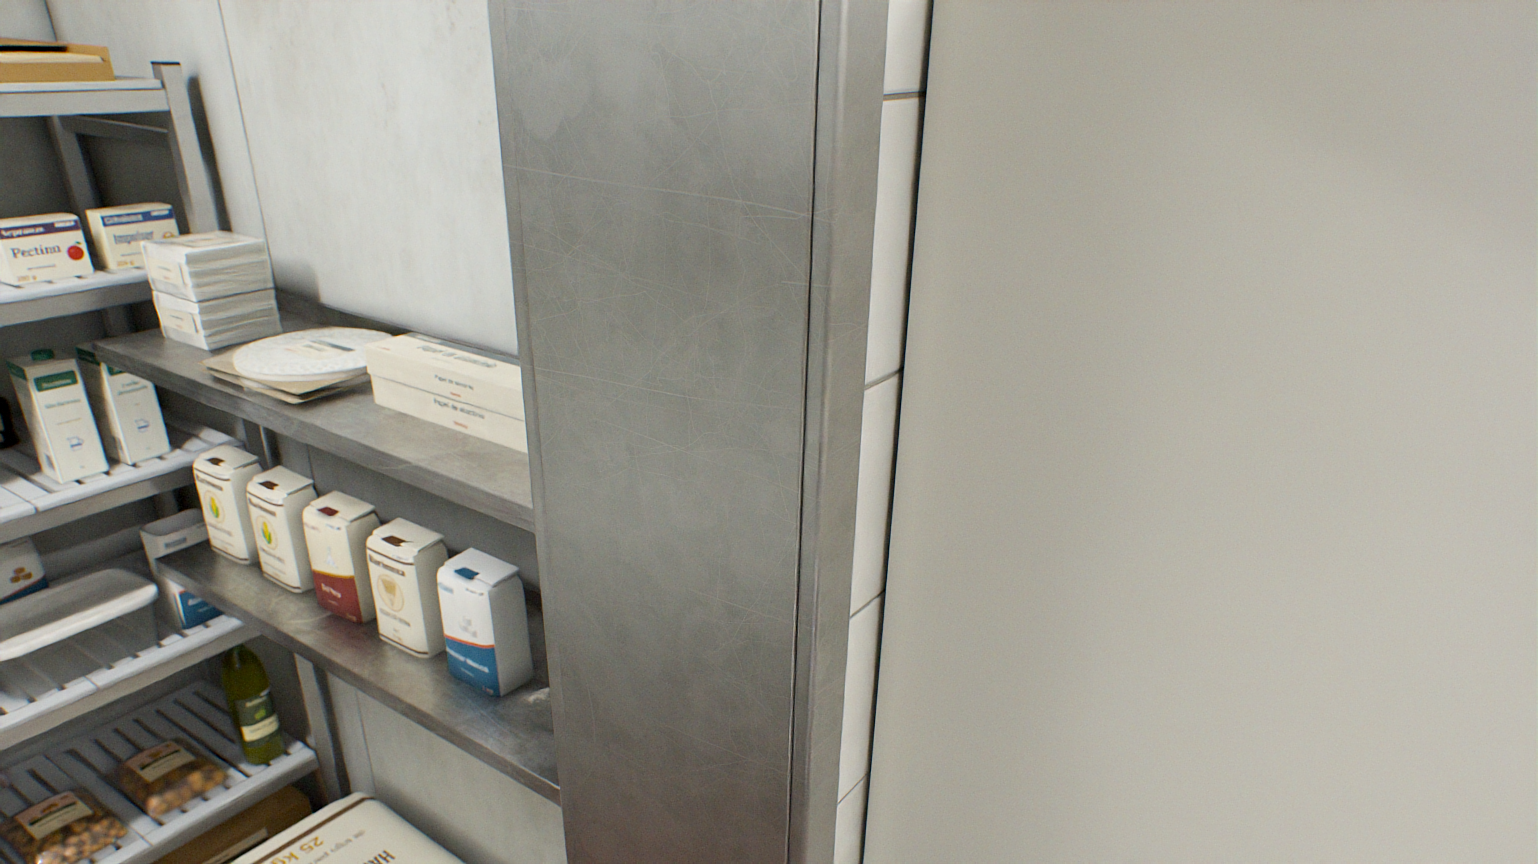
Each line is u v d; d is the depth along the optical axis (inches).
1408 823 20.61
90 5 66.94
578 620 27.80
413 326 59.39
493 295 54.37
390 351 49.06
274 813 84.97
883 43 18.47
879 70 18.61
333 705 84.15
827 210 18.85
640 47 19.93
